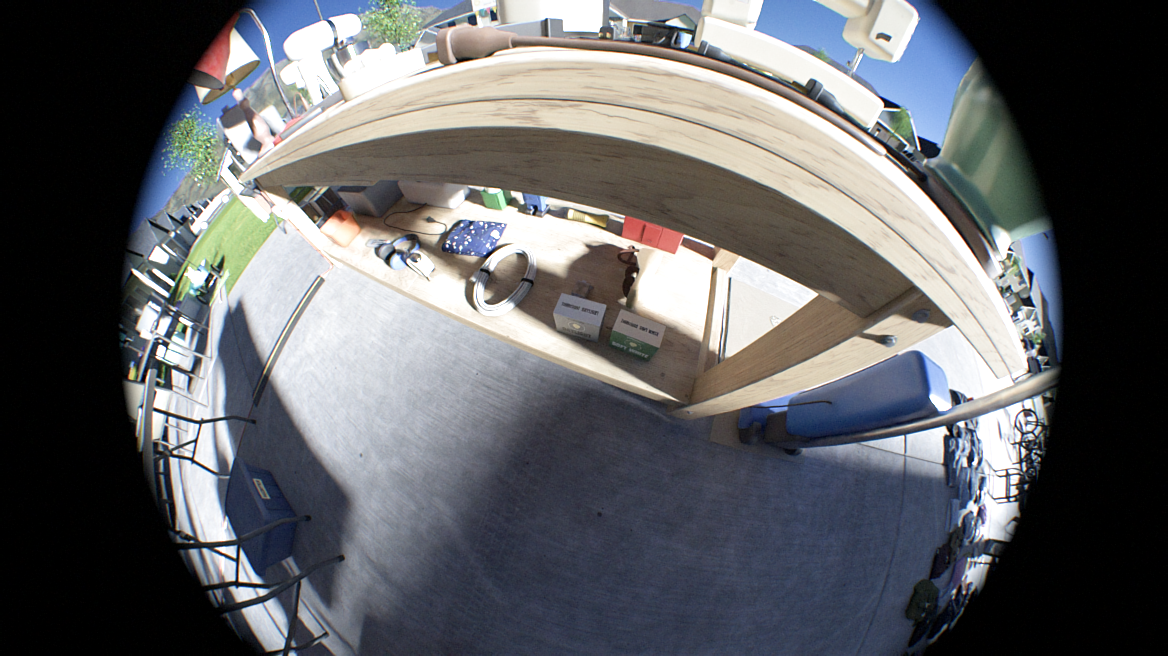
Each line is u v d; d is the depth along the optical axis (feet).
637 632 1.433
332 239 2.723
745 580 1.658
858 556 1.437
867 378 1.116
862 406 1.085
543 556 1.905
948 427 1.987
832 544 1.663
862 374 1.183
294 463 1.875
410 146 0.618
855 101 0.605
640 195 0.577
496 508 2.126
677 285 2.619
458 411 2.596
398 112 0.319
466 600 1.533
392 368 2.775
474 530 1.979
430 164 0.682
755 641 1.145
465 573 1.710
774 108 0.179
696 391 1.988
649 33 0.971
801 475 2.223
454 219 3.090
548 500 2.208
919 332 0.383
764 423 2.307
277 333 2.858
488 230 2.823
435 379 2.754
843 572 1.379
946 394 0.567
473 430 2.510
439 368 2.823
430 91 0.277
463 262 2.710
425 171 0.719
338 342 2.888
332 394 2.498
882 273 0.385
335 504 1.783
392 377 2.718
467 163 0.646
